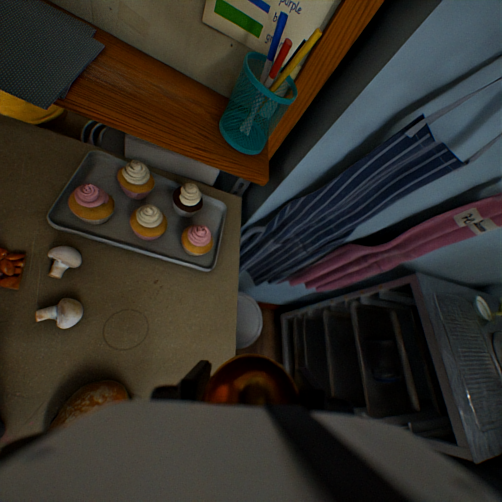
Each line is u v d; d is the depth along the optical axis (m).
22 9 0.263
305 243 0.669
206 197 0.553
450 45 0.281
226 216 0.576
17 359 0.313
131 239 0.440
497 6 0.250
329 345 1.131
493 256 0.829
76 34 0.287
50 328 0.341
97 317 0.373
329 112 0.391
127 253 0.431
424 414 0.897
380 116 0.362
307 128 0.446
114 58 0.308
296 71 0.360
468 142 0.404
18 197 0.382
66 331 0.348
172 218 0.498
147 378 0.375
